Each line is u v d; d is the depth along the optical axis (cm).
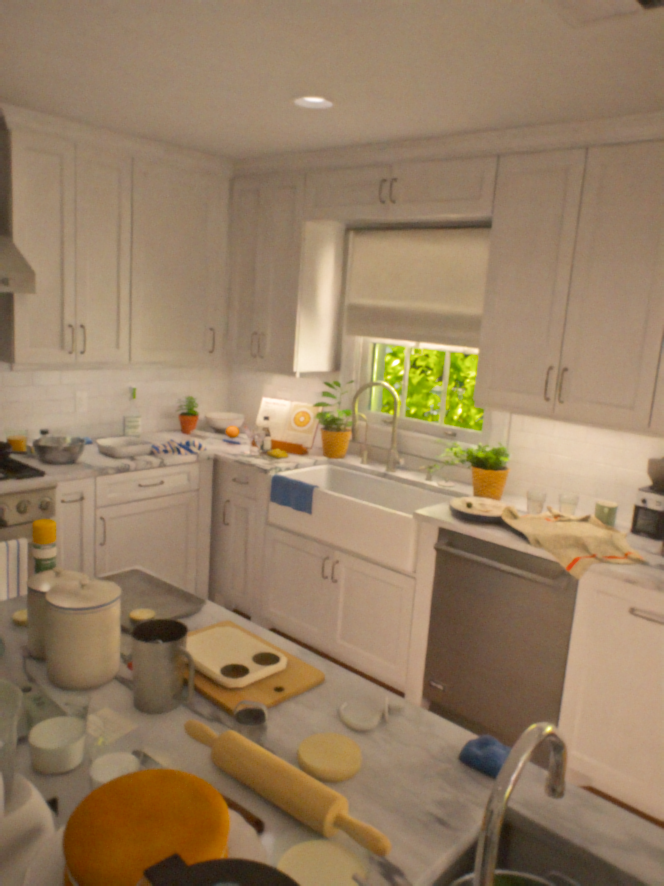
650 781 248.0
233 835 97.7
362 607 328.6
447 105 258.1
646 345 261.7
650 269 259.0
